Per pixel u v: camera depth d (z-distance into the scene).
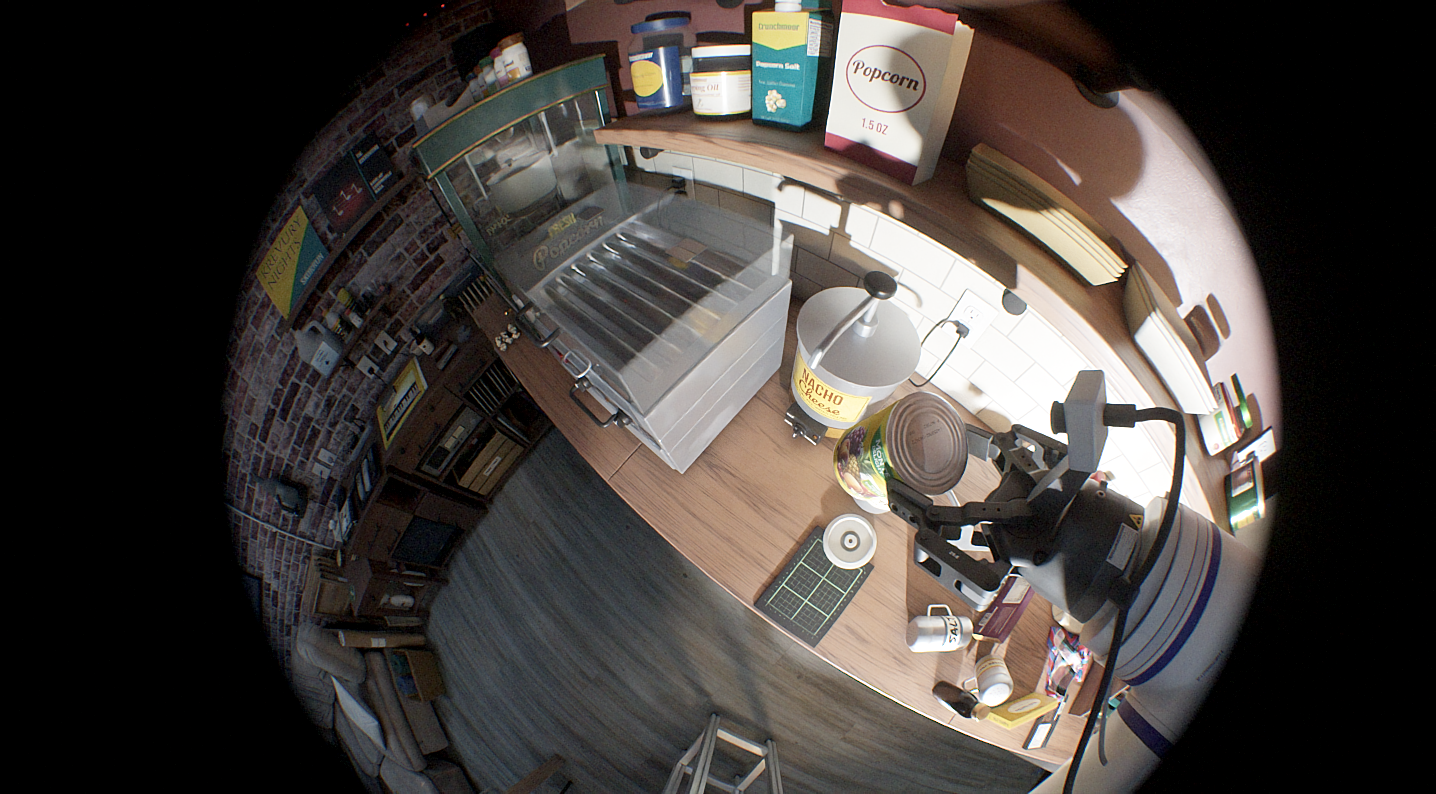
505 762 0.781
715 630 1.247
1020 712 0.315
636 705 1.076
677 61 0.271
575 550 1.374
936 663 0.444
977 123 0.233
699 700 1.104
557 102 0.308
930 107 0.162
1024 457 0.167
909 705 0.412
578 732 0.974
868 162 0.254
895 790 0.816
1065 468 0.110
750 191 0.589
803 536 0.556
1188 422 0.139
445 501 1.097
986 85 0.173
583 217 0.428
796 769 0.935
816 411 0.557
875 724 1.023
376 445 0.779
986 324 0.470
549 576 1.313
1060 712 0.311
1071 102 0.103
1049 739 0.291
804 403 0.572
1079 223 0.158
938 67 0.122
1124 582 0.065
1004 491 0.162
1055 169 0.201
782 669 1.171
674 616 1.269
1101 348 0.180
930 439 0.211
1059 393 0.435
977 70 0.161
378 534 0.746
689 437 0.515
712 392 0.486
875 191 0.248
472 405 1.071
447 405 0.936
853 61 0.162
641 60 0.258
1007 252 0.206
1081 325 0.186
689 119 0.343
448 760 0.638
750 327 0.455
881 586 0.514
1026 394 0.501
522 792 0.497
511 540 1.372
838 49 0.157
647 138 0.340
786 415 0.607
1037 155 0.207
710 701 1.103
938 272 0.473
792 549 0.547
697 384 0.431
